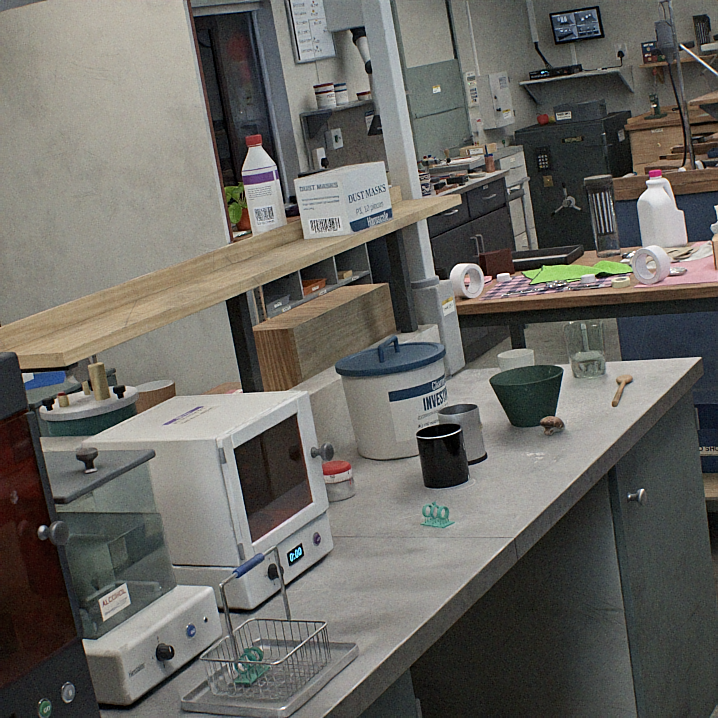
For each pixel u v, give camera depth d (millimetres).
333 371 3104
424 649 2018
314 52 7680
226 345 5097
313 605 2157
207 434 2134
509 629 2980
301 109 7567
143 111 5012
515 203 9016
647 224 4938
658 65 9664
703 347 6166
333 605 2143
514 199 8638
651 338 6263
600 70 9846
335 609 2126
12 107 5268
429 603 2087
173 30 4877
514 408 2900
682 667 3100
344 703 1824
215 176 4950
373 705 1938
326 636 2031
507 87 9639
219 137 7032
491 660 3019
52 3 5074
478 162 8563
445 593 2115
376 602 2126
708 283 4260
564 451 2710
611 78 10040
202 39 6946
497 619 2987
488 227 8058
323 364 3182
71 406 2753
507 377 2992
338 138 7757
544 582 2916
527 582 2934
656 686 2945
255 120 7390
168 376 5245
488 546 2279
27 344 2250
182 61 4891
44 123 5219
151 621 1953
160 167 5038
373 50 3341
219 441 2105
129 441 2180
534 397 2877
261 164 2992
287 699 1830
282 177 7559
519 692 3007
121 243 5194
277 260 2715
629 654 2870
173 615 1972
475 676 3046
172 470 2156
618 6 9886
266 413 2208
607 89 10073
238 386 3760
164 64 4926
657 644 2960
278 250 2860
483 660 3027
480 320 4635
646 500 2935
